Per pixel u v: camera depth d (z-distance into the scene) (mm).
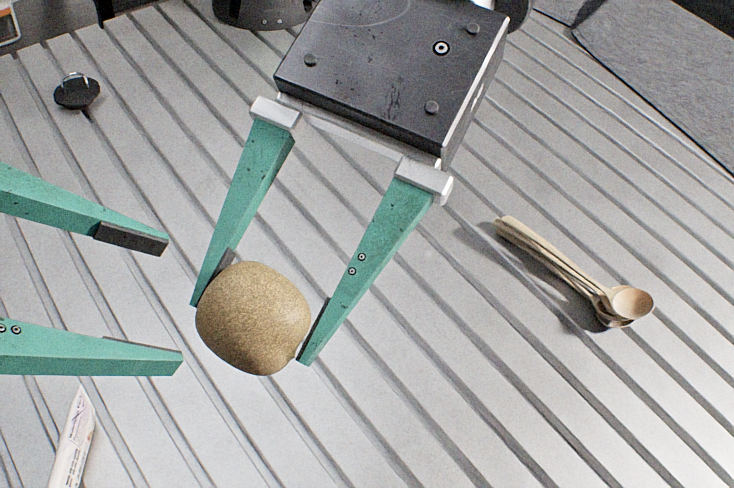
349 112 303
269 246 630
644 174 752
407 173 302
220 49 841
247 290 275
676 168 767
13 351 197
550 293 623
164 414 519
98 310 564
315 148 727
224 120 750
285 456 495
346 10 312
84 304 566
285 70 306
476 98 316
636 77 885
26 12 1982
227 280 278
